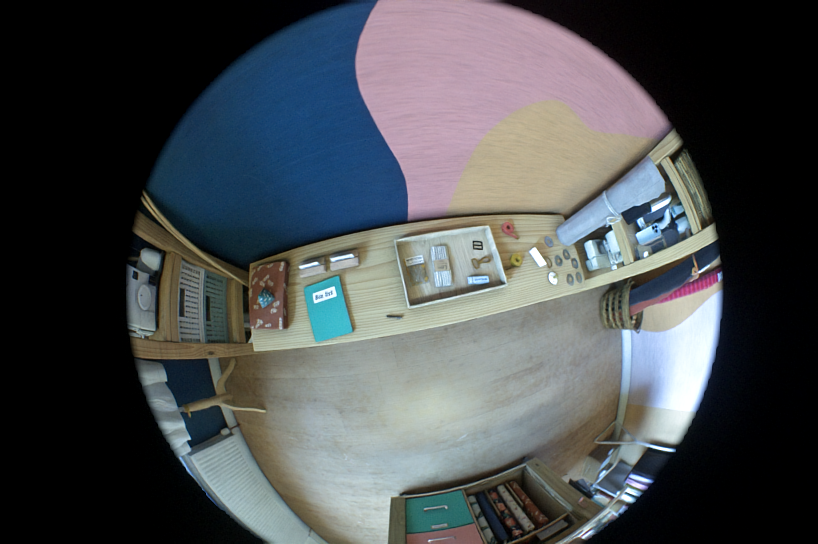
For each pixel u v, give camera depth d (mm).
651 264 326
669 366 480
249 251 514
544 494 498
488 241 631
